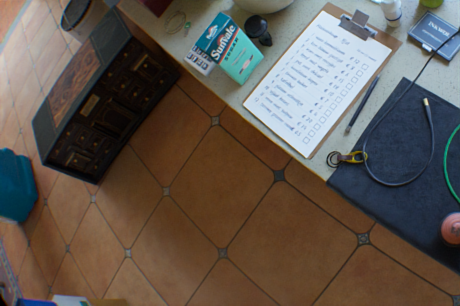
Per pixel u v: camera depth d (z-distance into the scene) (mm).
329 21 900
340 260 1373
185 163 1669
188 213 1559
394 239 1372
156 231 1547
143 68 1685
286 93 842
